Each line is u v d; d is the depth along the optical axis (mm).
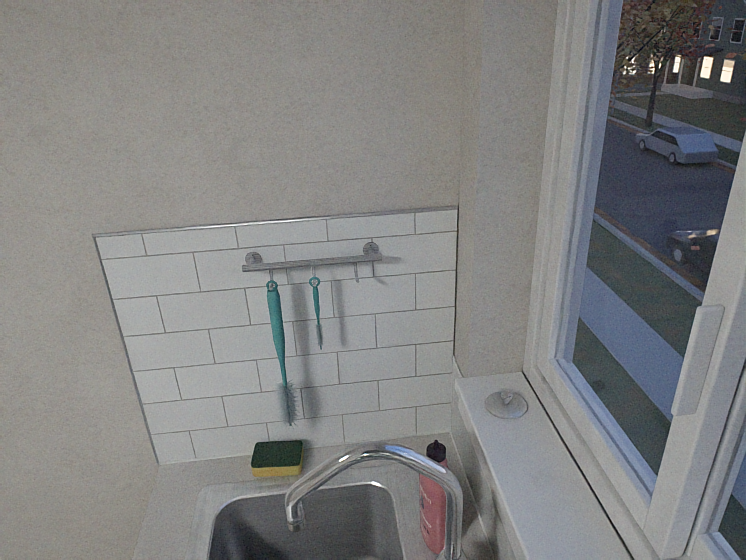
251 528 1080
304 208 938
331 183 925
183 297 977
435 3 823
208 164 888
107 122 842
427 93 879
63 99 820
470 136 860
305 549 1117
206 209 919
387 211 952
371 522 1106
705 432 546
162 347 1016
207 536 971
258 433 1129
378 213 950
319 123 880
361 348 1068
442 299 1041
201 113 852
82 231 911
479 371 1007
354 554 1138
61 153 853
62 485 1137
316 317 968
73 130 841
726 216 482
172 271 954
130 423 1089
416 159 924
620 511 697
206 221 928
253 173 902
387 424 1158
